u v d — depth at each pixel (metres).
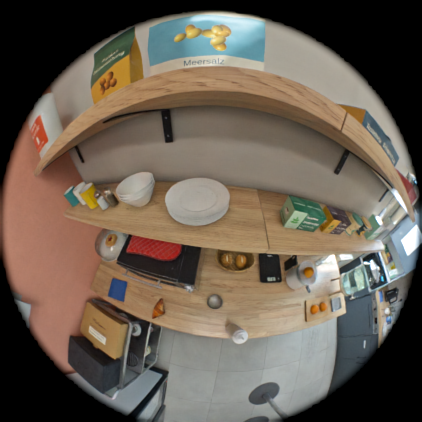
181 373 0.658
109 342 0.328
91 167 0.424
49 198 0.264
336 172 0.287
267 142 0.306
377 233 0.223
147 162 0.416
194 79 0.062
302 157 0.308
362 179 0.246
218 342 0.978
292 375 0.463
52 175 0.254
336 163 0.267
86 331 0.311
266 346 0.882
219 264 0.688
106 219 0.341
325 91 0.102
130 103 0.076
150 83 0.061
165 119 0.277
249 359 0.789
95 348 0.256
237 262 0.727
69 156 0.334
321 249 0.274
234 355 0.849
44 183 0.211
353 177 0.267
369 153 0.051
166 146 0.361
